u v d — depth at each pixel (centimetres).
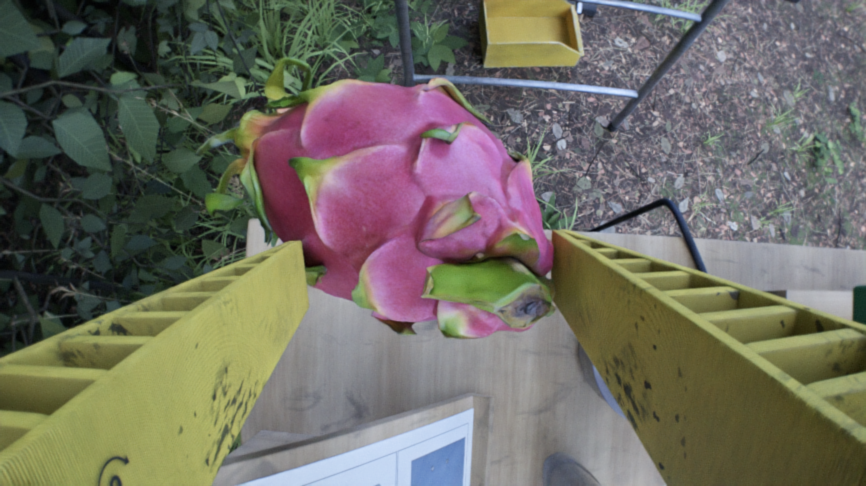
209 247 85.0
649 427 6.8
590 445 37.4
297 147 13.1
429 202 11.6
